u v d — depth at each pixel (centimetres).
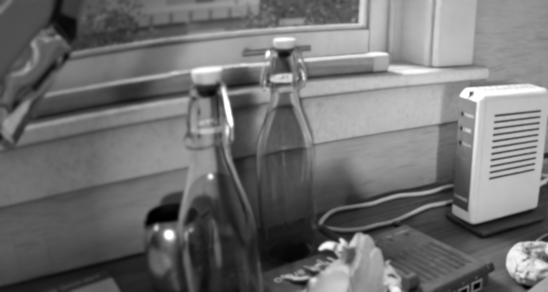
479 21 91.8
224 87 38.1
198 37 69.4
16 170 47.0
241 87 66.1
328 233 61.8
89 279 53.5
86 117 50.8
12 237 49.2
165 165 61.6
